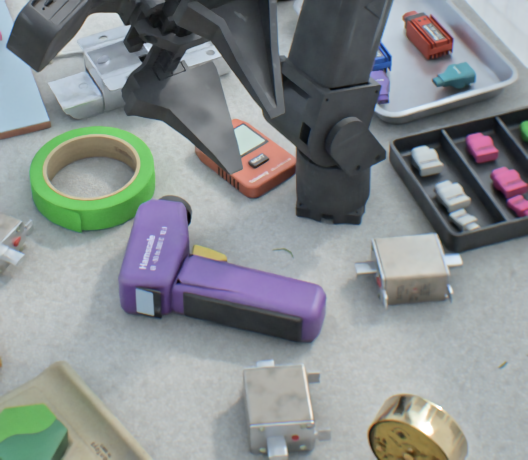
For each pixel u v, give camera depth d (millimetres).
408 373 1037
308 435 979
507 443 985
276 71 808
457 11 1343
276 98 804
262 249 1144
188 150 1245
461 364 1041
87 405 1008
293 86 1100
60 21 815
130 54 1325
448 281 1077
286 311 1048
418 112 1242
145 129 1271
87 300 1111
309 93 1073
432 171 1191
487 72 1298
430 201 1145
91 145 1237
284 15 1397
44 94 1321
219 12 816
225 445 996
